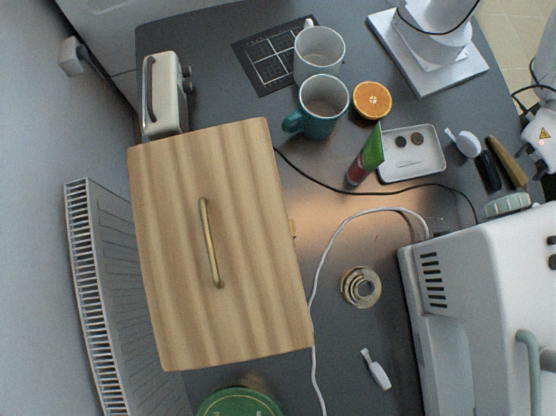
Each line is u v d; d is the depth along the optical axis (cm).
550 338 31.5
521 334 30.7
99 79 109.6
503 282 32.8
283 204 51.2
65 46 80.1
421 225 63.1
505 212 36.3
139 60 69.4
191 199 51.3
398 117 66.9
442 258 45.6
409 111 67.2
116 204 85.6
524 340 30.0
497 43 152.4
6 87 55.8
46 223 66.5
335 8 71.7
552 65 38.5
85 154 92.3
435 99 67.8
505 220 34.9
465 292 40.2
